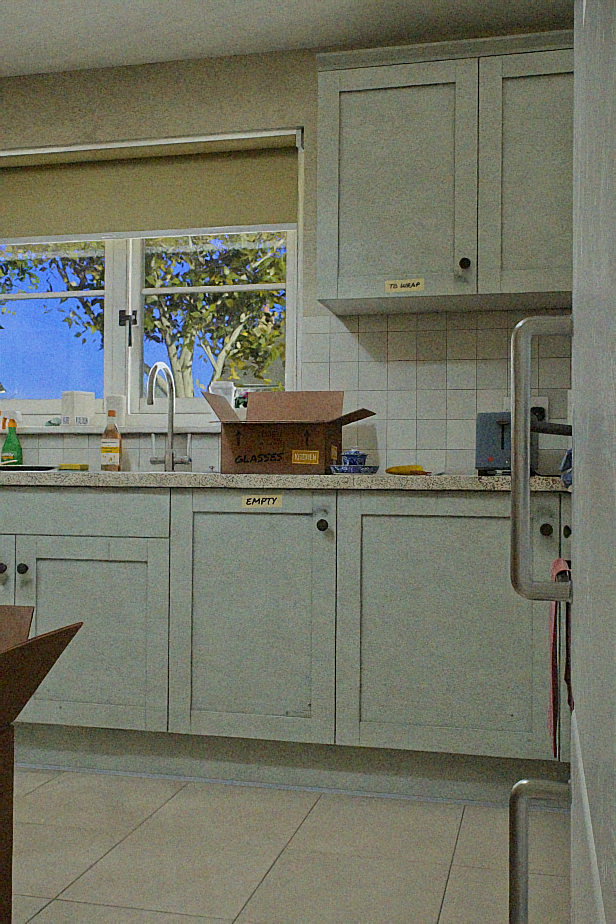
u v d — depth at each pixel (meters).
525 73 2.971
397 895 2.151
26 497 3.026
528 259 2.967
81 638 2.984
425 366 3.339
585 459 0.638
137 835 2.494
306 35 3.365
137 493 2.941
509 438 2.880
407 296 3.044
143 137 3.603
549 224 2.954
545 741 2.654
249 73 3.512
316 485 2.793
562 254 2.944
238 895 2.143
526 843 0.891
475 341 3.302
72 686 2.989
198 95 3.556
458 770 2.756
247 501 2.860
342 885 2.201
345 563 2.790
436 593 2.737
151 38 3.399
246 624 2.864
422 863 2.329
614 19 0.399
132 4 3.155
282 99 3.482
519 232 2.975
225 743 2.917
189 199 3.619
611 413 0.403
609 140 0.424
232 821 2.603
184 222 3.622
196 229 3.601
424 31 3.328
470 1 3.116
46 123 3.696
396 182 3.065
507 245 2.982
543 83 2.965
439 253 3.030
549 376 3.243
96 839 2.465
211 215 3.598
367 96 3.091
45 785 2.889
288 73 3.478
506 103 2.990
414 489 2.731
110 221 3.691
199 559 2.901
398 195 3.063
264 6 3.160
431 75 3.037
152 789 2.859
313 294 3.444
